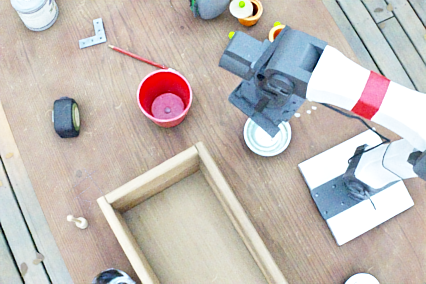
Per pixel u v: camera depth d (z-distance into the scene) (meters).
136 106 1.167
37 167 1.131
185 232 1.068
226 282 1.043
